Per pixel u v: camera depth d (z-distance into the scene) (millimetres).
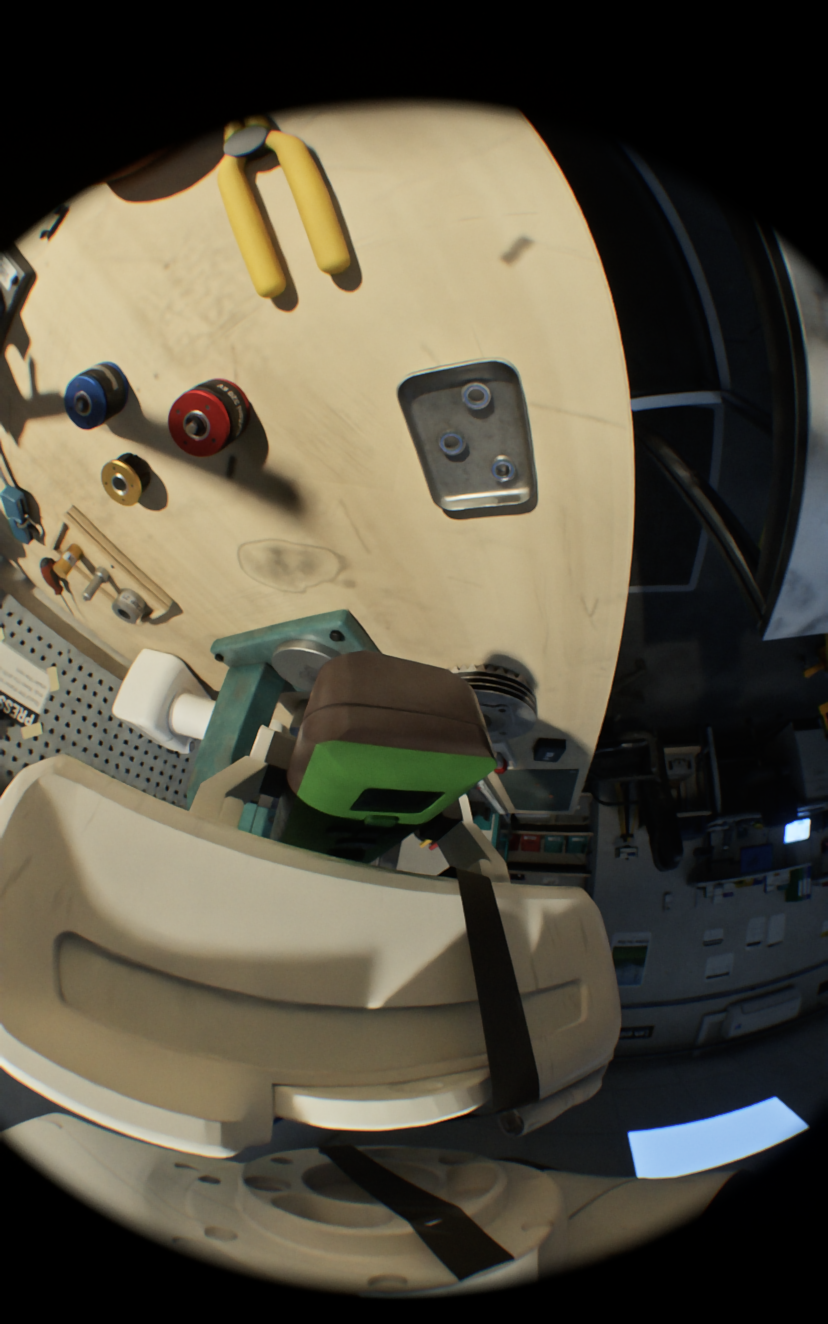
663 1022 1375
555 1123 791
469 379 125
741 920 1497
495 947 73
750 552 236
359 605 314
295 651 342
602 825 2559
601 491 165
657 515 867
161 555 277
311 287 81
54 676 376
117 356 91
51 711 371
